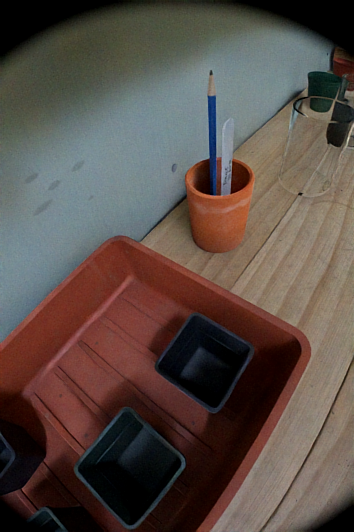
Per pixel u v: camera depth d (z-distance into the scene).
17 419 0.193
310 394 0.182
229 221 0.224
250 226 0.281
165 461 0.166
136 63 0.174
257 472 0.159
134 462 0.167
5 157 0.139
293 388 0.138
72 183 0.187
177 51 0.196
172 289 0.223
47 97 0.140
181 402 0.189
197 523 0.113
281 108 0.466
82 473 0.128
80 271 0.204
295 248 0.257
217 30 0.216
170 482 0.121
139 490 0.153
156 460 0.167
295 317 0.217
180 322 0.225
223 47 0.236
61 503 0.157
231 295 0.175
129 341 0.219
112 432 0.144
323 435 0.165
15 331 0.180
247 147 0.370
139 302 0.241
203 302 0.202
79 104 0.159
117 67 0.165
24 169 0.153
